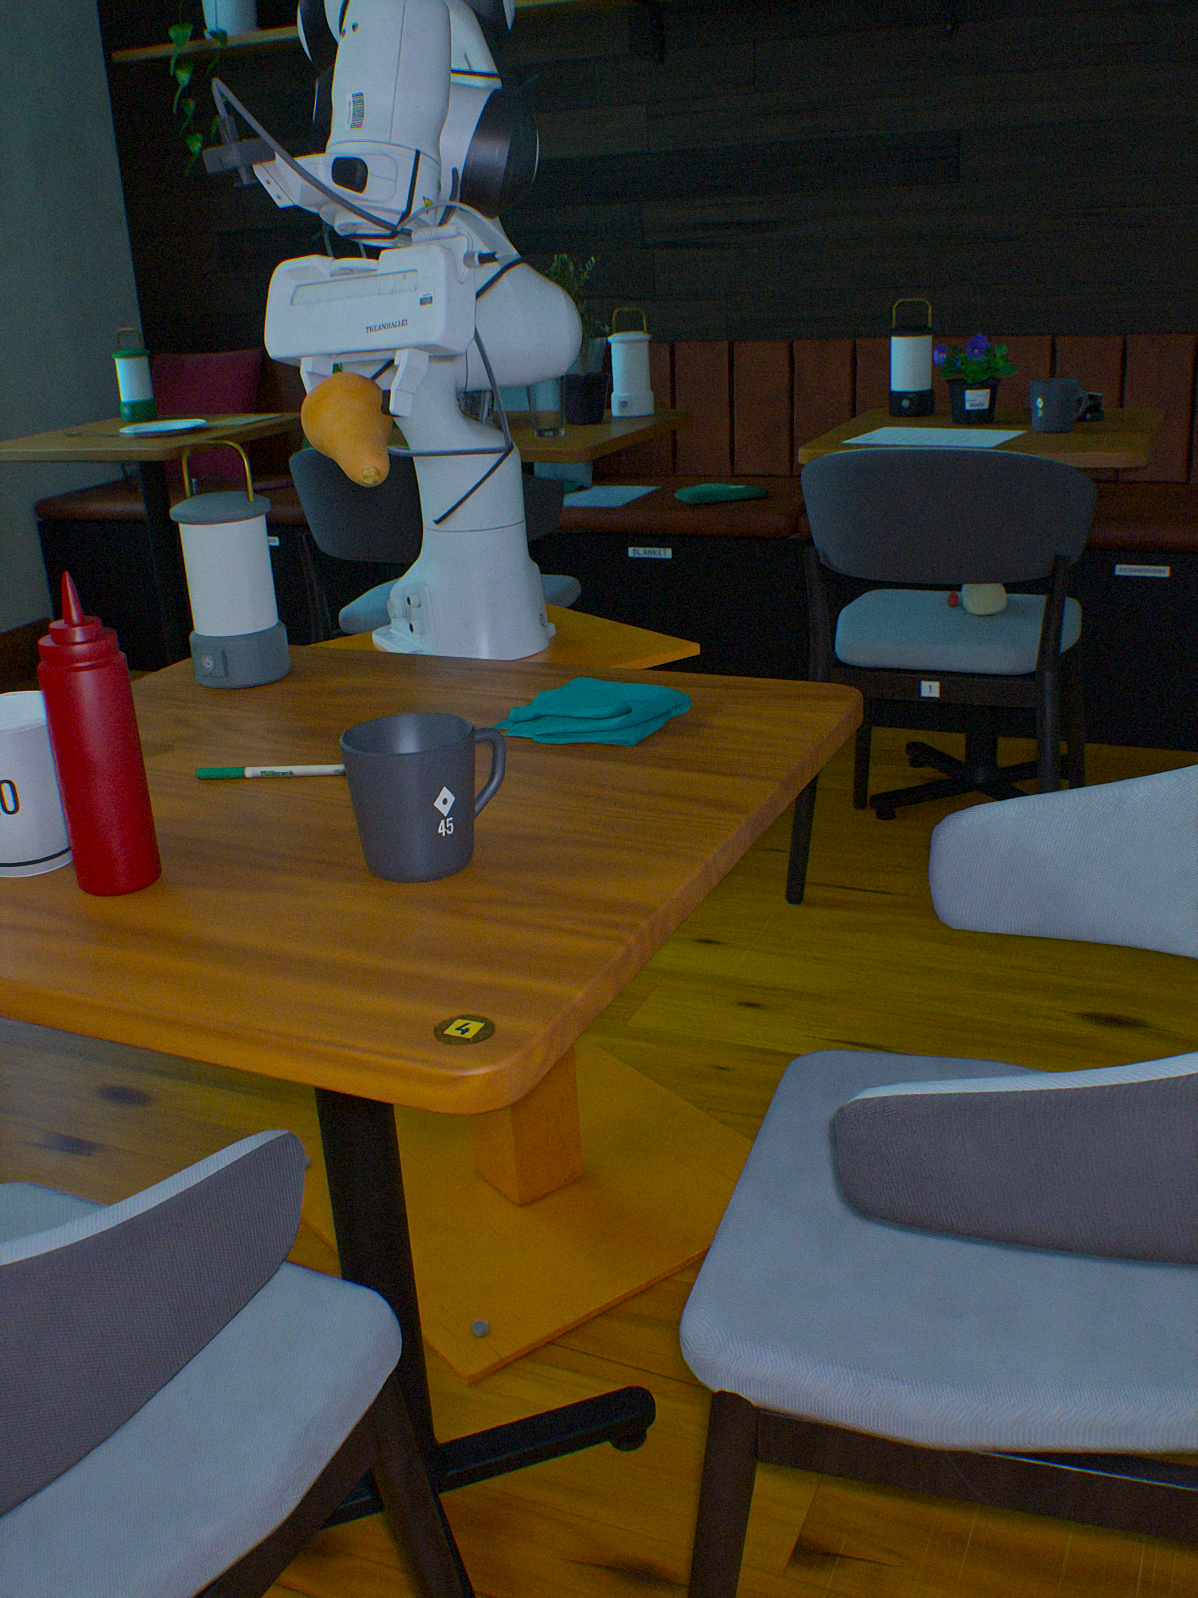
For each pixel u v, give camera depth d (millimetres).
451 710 1336
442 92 1121
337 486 2770
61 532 4370
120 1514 864
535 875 985
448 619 1621
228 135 1035
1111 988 2329
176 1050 839
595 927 907
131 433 3597
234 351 4624
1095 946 2463
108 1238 706
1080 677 2784
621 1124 2033
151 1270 737
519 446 2952
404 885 981
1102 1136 794
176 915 957
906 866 2808
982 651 2484
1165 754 3291
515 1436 1465
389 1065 775
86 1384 717
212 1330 811
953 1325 978
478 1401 1576
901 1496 1424
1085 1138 798
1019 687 2464
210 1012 832
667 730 1250
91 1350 712
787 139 3763
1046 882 1205
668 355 4000
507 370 1553
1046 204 3577
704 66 3782
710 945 2548
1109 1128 790
